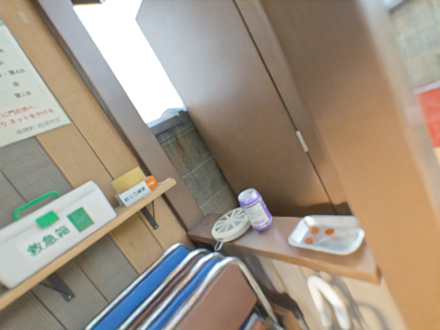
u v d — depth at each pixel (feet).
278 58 2.232
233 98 2.897
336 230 1.639
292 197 3.126
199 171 4.023
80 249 1.771
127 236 2.706
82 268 2.385
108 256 2.550
